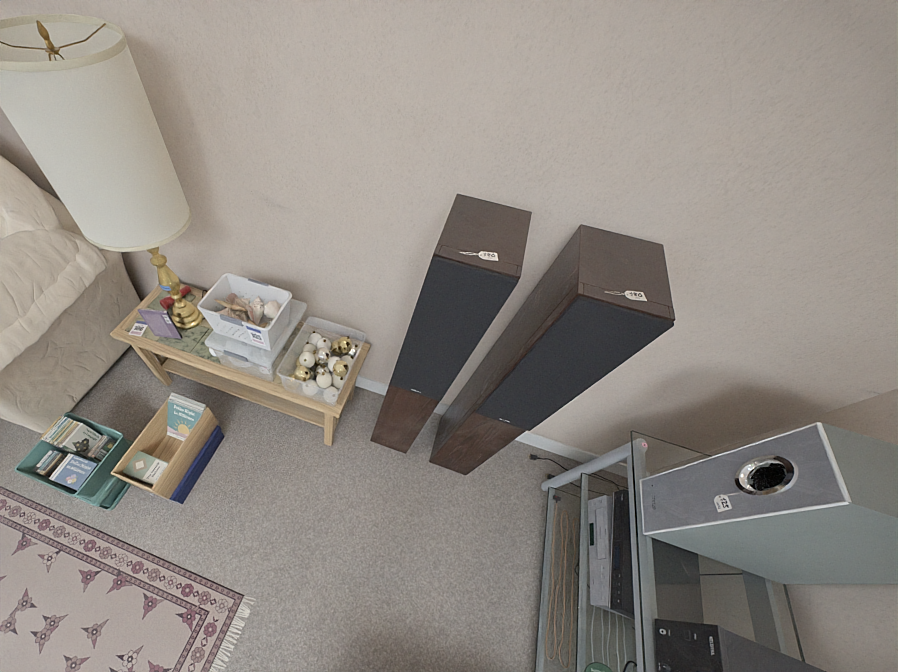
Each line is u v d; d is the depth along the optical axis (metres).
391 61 0.677
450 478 1.523
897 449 0.606
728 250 0.737
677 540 0.866
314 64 0.725
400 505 1.452
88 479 1.203
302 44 0.704
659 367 1.037
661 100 0.595
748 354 0.908
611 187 0.719
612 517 1.079
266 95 0.805
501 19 0.583
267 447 1.553
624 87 0.597
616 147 0.665
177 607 1.223
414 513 1.439
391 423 1.367
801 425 1.012
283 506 1.426
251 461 1.516
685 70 0.559
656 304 0.643
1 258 1.064
